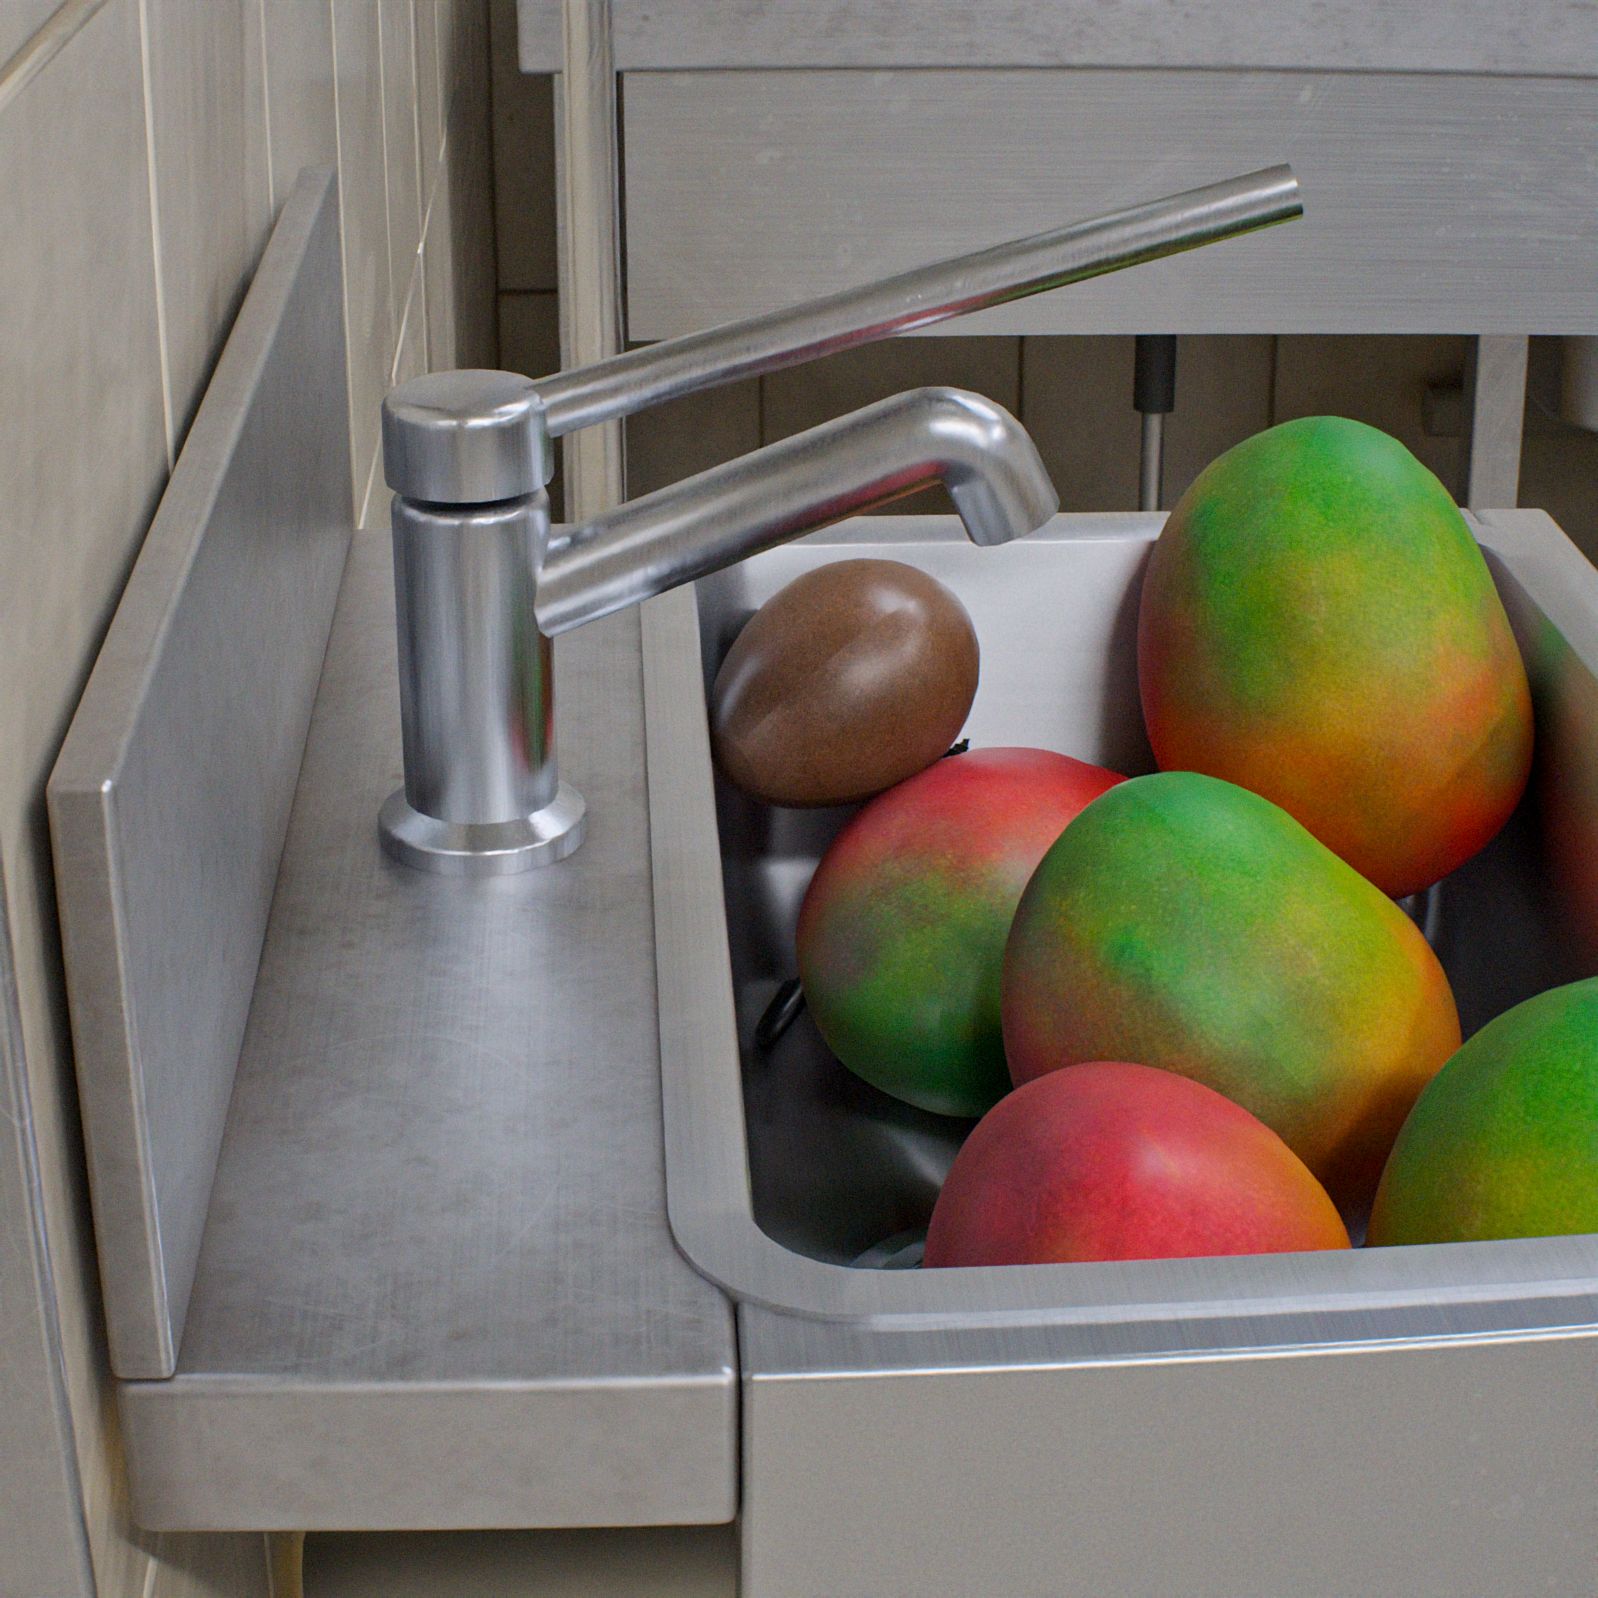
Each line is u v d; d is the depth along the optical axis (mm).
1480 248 1644
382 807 640
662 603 762
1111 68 1601
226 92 671
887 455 602
